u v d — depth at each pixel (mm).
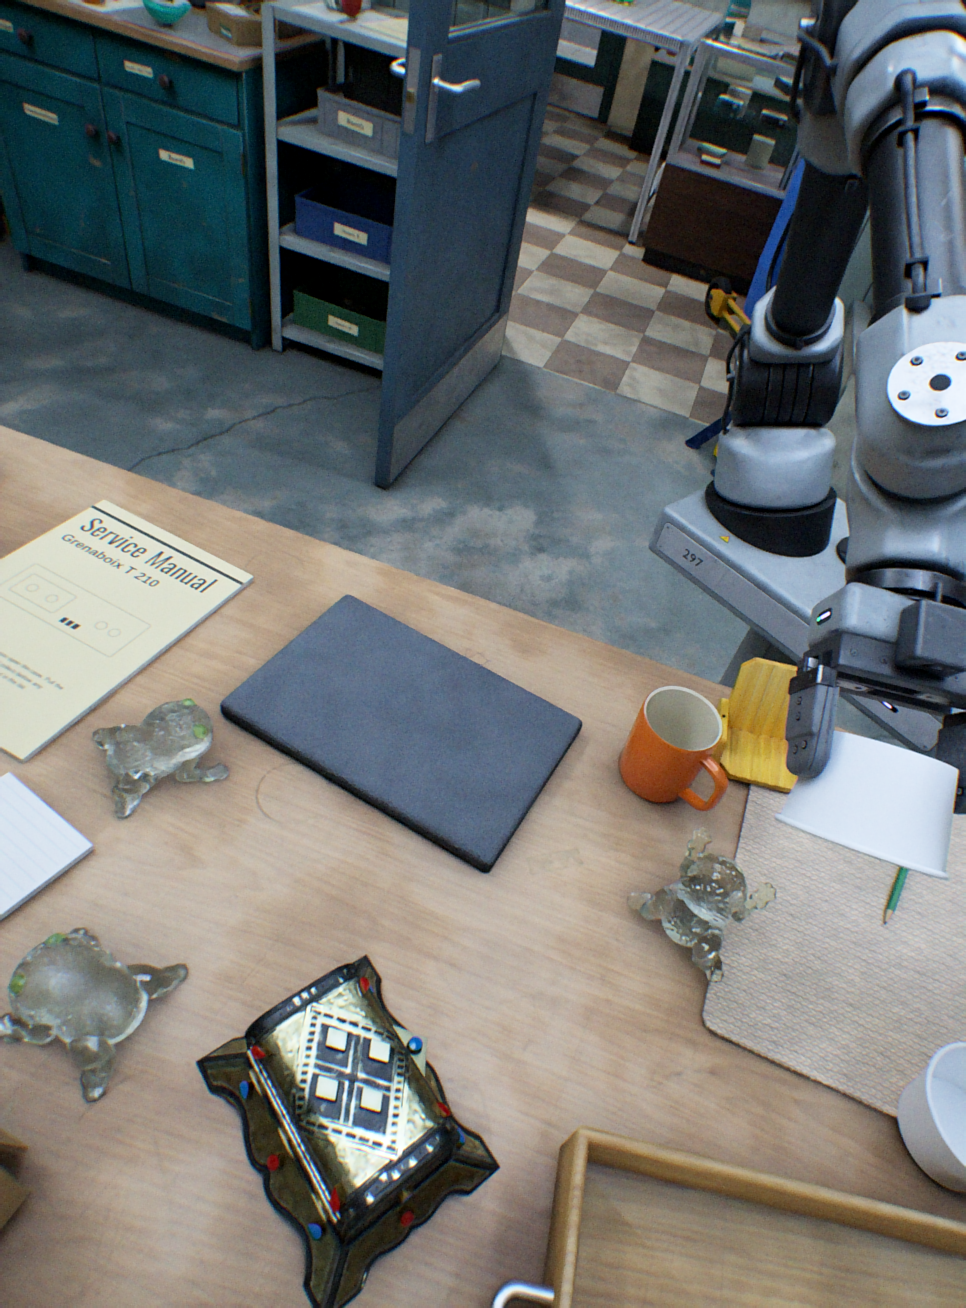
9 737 689
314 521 2196
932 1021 684
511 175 2395
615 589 2258
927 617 434
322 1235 486
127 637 788
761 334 947
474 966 641
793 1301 524
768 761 838
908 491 451
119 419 2331
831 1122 614
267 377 2646
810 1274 536
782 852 773
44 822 642
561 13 2249
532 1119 574
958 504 456
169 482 2185
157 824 669
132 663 768
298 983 605
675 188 3820
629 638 2130
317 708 759
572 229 4233
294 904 646
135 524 899
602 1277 512
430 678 813
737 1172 528
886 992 694
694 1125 593
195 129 2285
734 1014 653
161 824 670
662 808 785
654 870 735
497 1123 568
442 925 659
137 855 647
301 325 2742
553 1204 538
